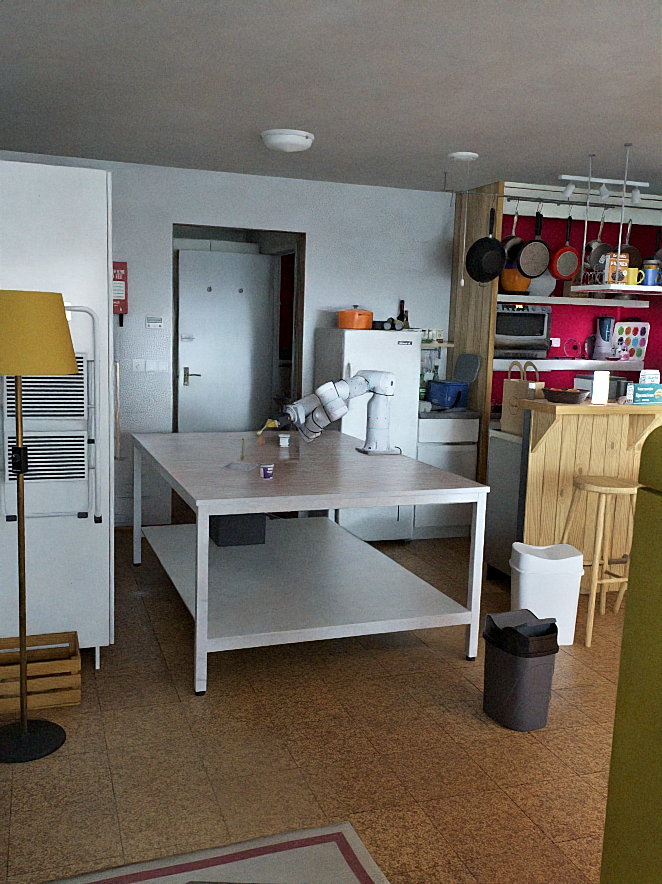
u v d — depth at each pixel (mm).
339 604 3812
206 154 5039
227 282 6973
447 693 3476
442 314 6304
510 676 3157
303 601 3836
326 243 5928
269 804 2647
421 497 3600
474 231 5935
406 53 3038
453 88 3464
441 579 5018
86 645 3571
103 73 3432
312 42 2953
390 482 3731
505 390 4864
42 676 3426
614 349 6790
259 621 3565
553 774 2884
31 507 3415
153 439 4781
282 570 4297
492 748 3041
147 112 4056
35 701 3207
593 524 4788
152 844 2434
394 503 3558
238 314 7039
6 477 3250
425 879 2321
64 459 3315
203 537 3283
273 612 3680
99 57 3222
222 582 4072
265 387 7199
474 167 5163
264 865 2347
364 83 3431
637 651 1798
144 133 4525
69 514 3416
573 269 5869
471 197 5970
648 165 4959
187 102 3837
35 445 3274
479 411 5906
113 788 2711
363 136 4402
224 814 2587
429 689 3507
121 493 5710
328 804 2656
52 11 2757
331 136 4427
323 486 3590
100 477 3390
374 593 3982
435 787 2774
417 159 4967
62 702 3241
